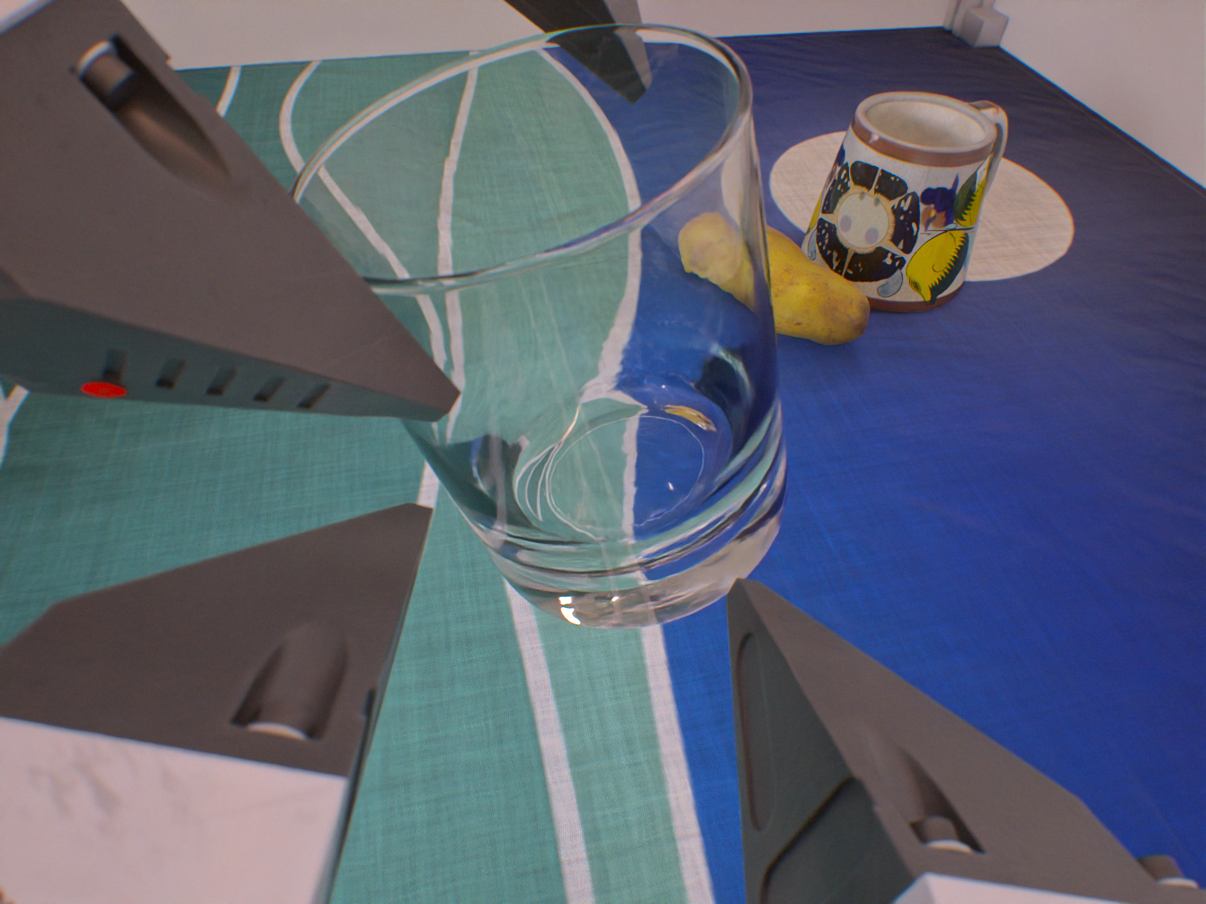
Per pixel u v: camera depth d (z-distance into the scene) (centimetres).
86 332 8.5
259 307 9.6
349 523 11.1
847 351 43.1
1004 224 52.7
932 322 45.1
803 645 11.5
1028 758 27.8
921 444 38.3
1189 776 27.5
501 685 29.2
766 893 9.9
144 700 6.6
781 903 9.5
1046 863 8.0
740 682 12.3
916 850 7.6
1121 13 61.6
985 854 7.9
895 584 32.7
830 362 42.4
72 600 7.6
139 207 8.5
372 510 34.7
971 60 72.7
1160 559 34.0
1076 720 28.8
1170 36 57.8
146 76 8.8
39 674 6.5
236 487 35.4
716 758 27.6
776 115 63.2
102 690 6.6
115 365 9.5
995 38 74.4
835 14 75.5
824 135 61.0
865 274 44.4
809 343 43.4
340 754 6.7
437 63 68.7
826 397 40.5
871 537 34.4
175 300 8.8
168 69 8.8
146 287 8.6
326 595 9.1
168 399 10.5
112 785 5.7
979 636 31.2
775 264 40.4
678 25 73.1
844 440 38.4
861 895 7.9
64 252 7.9
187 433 37.6
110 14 8.4
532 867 25.0
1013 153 59.9
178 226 8.9
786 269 40.2
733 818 26.2
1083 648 30.9
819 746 9.4
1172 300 47.3
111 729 6.2
